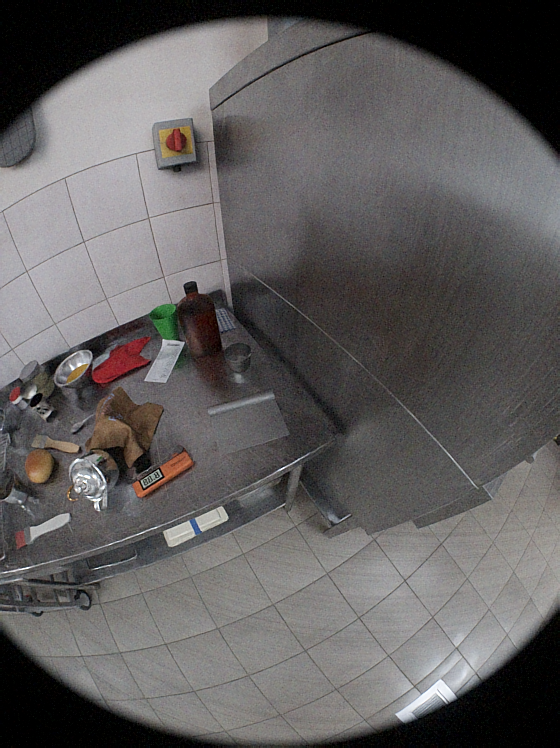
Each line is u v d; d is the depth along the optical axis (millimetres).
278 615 780
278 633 715
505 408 162
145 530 355
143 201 489
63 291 520
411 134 120
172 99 305
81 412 530
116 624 658
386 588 819
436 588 760
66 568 368
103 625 634
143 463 446
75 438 477
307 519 1105
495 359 161
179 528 887
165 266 662
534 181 61
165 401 554
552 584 461
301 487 1222
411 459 318
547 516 800
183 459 437
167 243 614
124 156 371
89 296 582
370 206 211
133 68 181
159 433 495
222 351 666
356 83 113
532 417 135
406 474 338
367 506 499
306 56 115
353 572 901
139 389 581
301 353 516
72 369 598
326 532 996
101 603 721
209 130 420
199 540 873
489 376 172
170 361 646
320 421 510
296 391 566
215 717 353
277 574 921
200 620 749
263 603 823
